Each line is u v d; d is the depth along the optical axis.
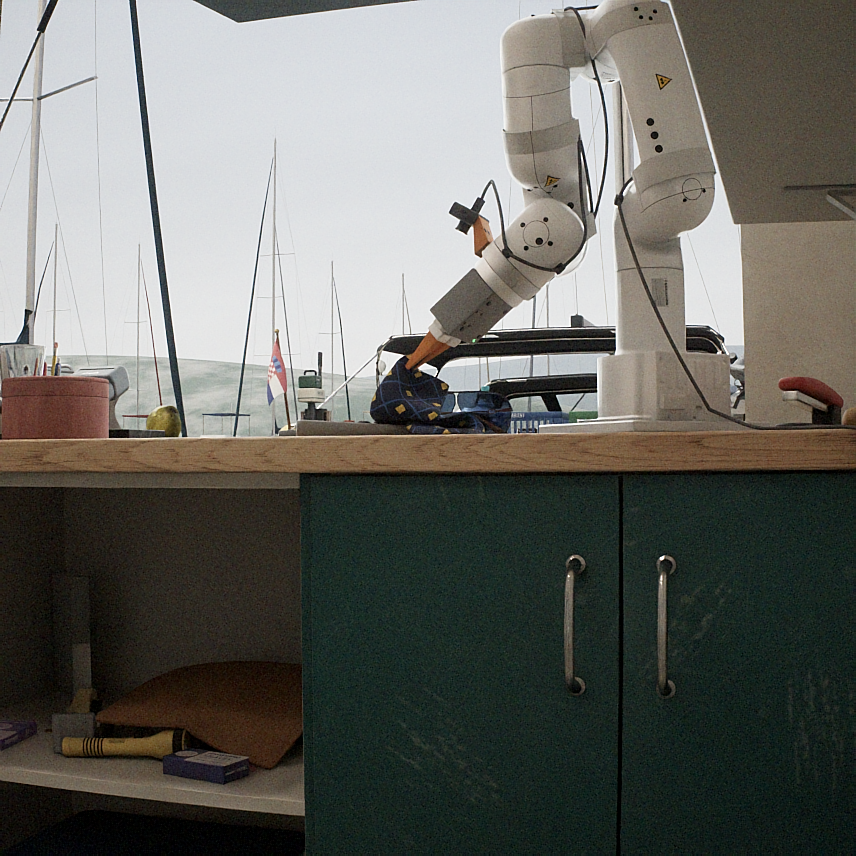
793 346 1.791
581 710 1.284
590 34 1.354
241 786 1.468
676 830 1.251
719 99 0.592
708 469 1.240
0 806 1.889
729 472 1.267
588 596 1.285
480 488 1.322
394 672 1.343
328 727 1.363
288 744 1.593
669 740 1.256
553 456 1.285
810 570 1.221
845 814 1.202
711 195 1.310
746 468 1.229
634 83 1.293
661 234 1.355
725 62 0.534
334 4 3.342
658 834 1.256
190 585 2.035
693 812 1.246
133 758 1.598
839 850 1.202
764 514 1.236
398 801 1.337
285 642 1.984
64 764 1.553
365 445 1.344
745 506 1.242
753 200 0.832
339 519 1.366
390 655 1.345
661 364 1.331
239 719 1.635
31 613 2.003
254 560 2.003
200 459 1.399
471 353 12.254
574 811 1.282
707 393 1.358
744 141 0.673
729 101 0.595
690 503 1.258
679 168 1.289
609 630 1.278
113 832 1.781
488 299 1.389
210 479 1.434
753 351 1.808
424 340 1.436
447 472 1.321
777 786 1.223
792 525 1.228
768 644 1.231
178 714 1.638
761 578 1.235
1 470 1.478
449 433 1.392
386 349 11.043
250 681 1.709
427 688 1.332
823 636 1.215
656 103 1.289
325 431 1.423
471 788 1.315
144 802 2.051
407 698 1.338
